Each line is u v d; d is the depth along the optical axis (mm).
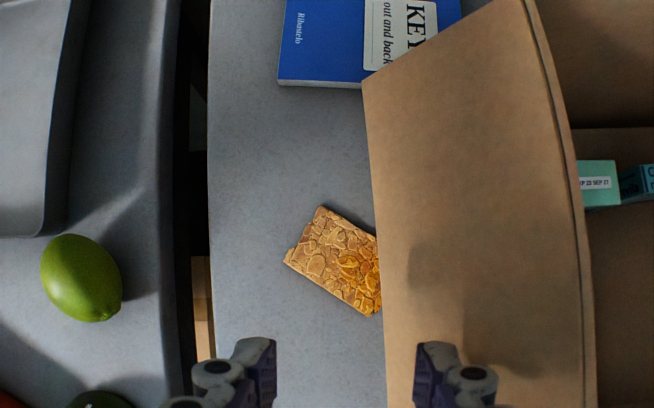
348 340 296
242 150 324
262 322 301
